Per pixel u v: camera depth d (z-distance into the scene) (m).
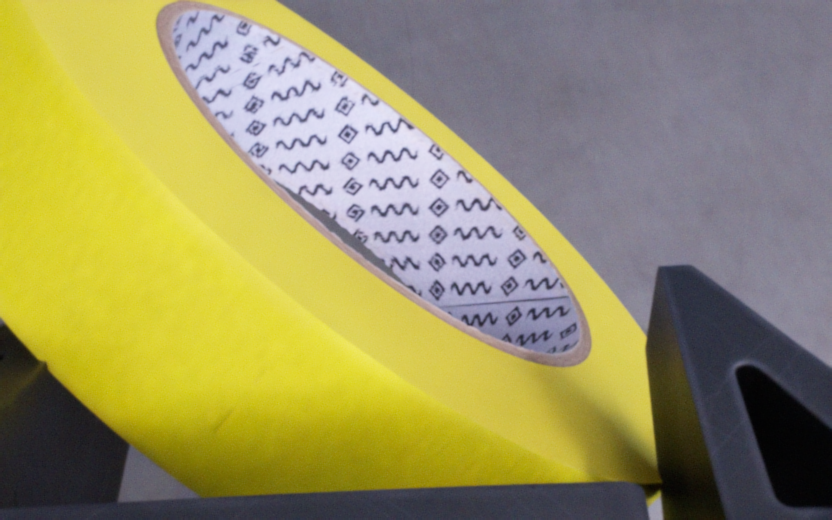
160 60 0.127
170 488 0.250
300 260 0.107
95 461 0.119
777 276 0.284
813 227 0.290
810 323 0.279
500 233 0.186
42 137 0.105
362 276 0.115
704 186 0.292
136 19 0.133
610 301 0.187
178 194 0.100
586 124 0.296
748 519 0.098
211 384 0.102
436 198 0.192
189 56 0.161
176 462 0.105
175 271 0.100
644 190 0.290
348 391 0.101
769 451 0.116
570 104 0.298
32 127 0.106
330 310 0.102
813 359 0.111
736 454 0.103
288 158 0.191
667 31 0.310
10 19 0.112
